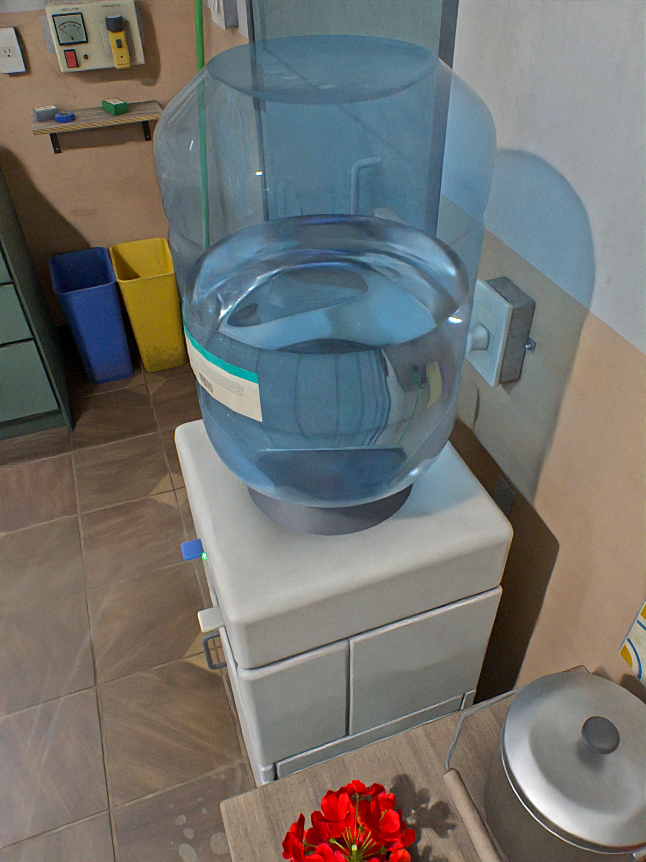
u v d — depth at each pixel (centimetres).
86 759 146.7
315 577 66.6
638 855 50.7
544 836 53.1
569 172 65.0
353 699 82.6
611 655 78.2
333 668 75.8
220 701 155.8
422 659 82.1
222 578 67.1
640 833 49.8
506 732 55.8
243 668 71.5
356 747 92.3
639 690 74.7
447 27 78.7
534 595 92.5
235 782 142.4
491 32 71.2
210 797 140.3
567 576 83.2
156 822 136.9
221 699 156.1
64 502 204.0
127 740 149.5
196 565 185.1
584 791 51.3
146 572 183.9
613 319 64.1
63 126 203.9
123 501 203.8
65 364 258.2
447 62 80.5
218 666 118.7
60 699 157.3
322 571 67.1
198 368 59.2
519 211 74.2
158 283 228.9
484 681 117.5
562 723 55.2
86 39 195.7
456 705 95.0
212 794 140.7
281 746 84.0
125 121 208.8
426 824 63.3
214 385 57.7
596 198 62.3
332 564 67.7
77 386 247.5
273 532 71.0
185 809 138.6
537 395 79.7
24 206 228.9
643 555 68.4
